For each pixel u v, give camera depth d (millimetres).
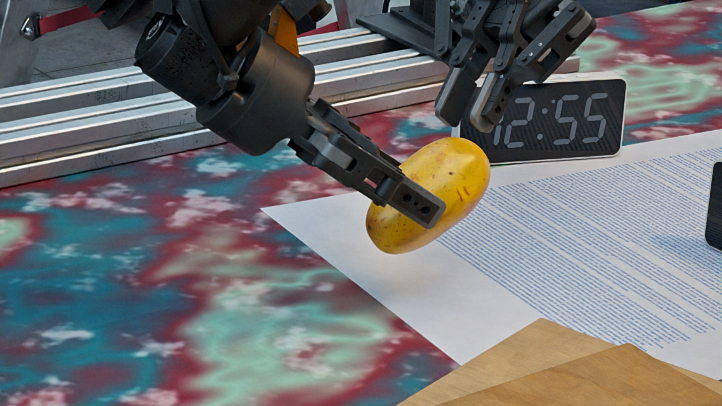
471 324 1292
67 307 1290
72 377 1196
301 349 1246
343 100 1666
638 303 1336
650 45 1916
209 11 1165
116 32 4251
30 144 1483
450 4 1354
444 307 1316
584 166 1585
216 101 1235
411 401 1182
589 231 1455
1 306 1287
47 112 1572
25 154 1483
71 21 3030
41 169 1497
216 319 1283
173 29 1192
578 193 1527
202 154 1573
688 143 1649
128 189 1494
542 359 1245
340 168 1201
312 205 1479
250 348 1244
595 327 1297
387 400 1186
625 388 1209
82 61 4047
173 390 1186
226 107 1206
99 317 1278
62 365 1210
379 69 1675
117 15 1211
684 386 1216
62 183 1499
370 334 1272
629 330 1295
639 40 1930
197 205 1469
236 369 1216
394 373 1220
